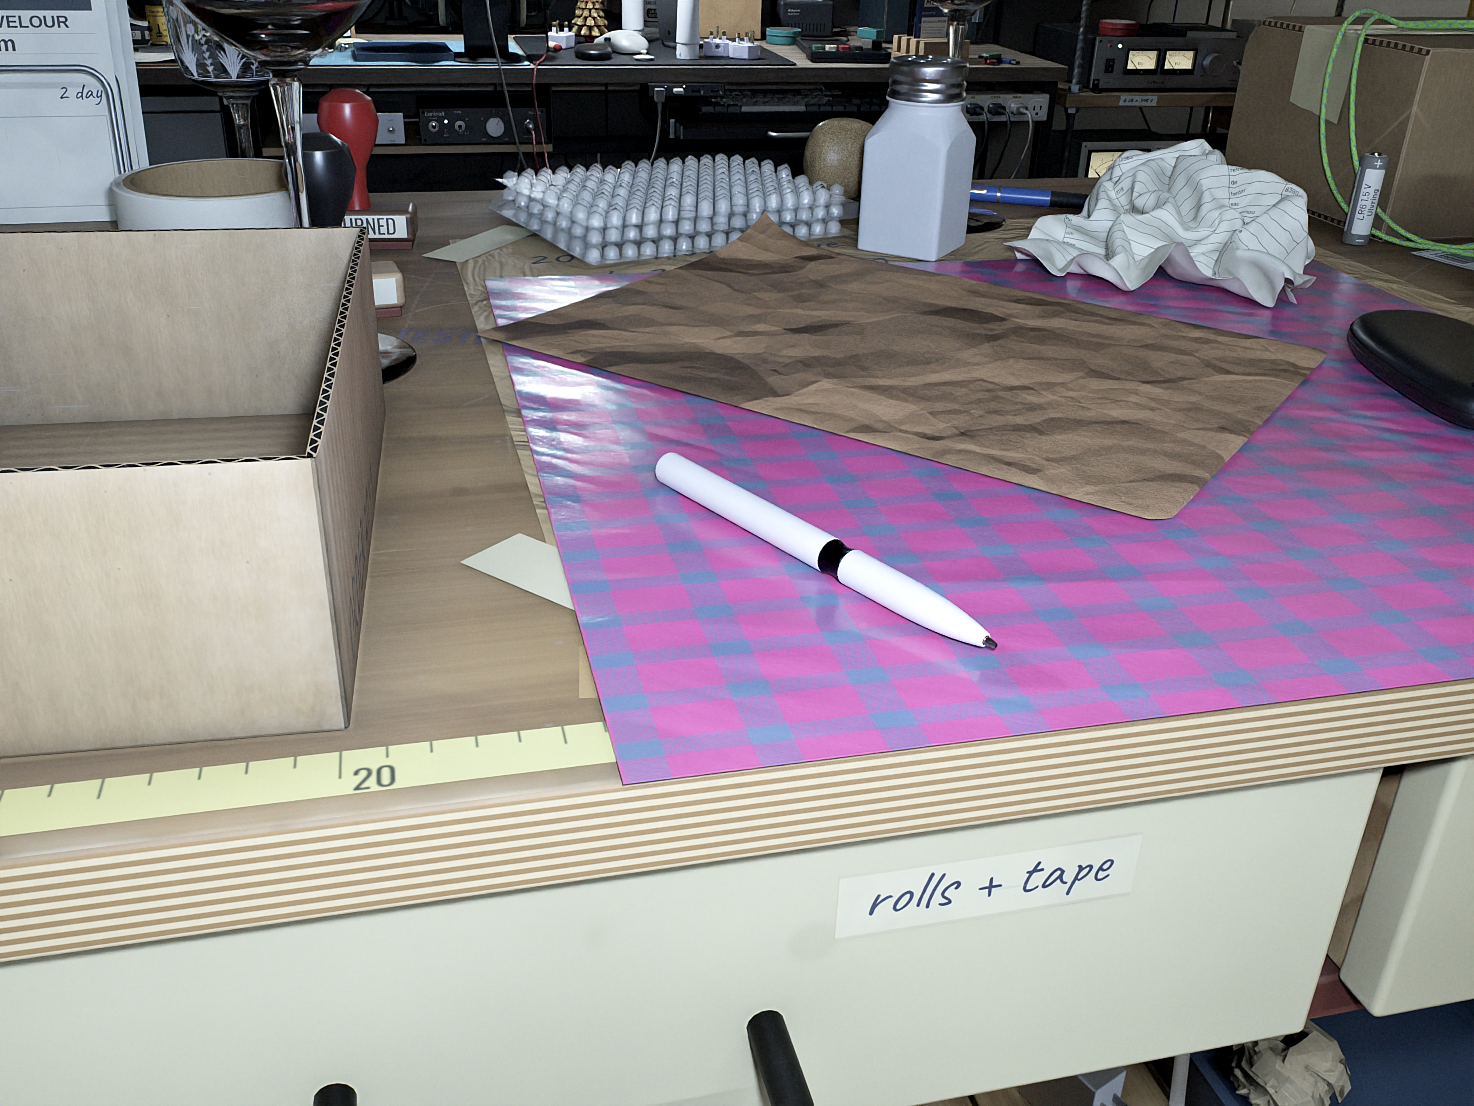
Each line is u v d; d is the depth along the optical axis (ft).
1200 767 1.094
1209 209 2.175
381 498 1.371
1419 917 1.321
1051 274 2.202
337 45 7.306
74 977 0.966
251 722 0.983
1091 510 1.384
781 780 0.993
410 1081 1.092
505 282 2.063
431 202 2.549
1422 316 1.857
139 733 0.970
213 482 0.895
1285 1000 1.329
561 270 2.147
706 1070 1.171
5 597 0.903
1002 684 1.081
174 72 6.700
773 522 1.266
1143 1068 3.104
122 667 0.943
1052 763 1.052
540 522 1.328
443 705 1.040
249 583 0.932
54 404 1.485
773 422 1.576
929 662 1.108
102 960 0.965
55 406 1.486
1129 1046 1.301
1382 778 1.355
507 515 1.344
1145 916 1.221
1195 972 1.274
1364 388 1.748
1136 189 2.264
